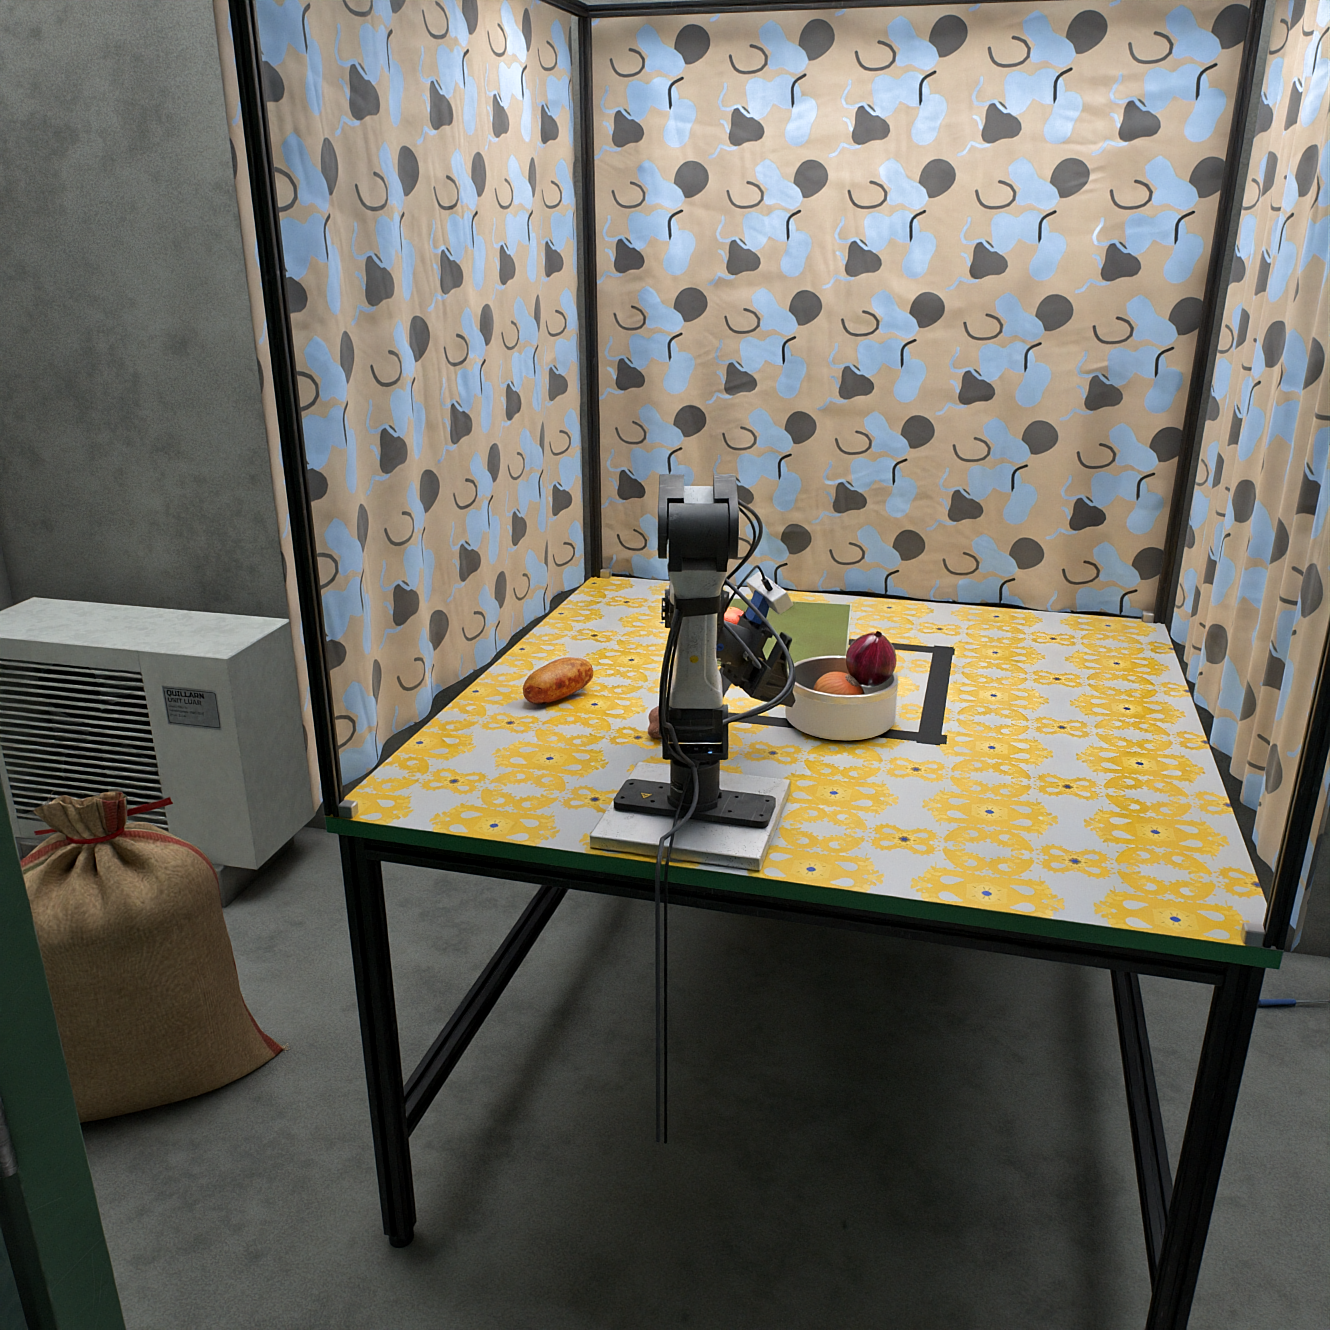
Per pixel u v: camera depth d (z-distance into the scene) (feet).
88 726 9.473
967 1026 7.483
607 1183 6.283
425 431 5.801
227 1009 6.836
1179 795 5.186
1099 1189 6.248
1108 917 4.300
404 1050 7.266
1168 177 6.558
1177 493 7.004
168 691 8.218
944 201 6.894
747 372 7.524
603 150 7.300
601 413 7.888
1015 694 6.249
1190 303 6.744
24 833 9.017
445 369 5.880
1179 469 6.954
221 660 8.022
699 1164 6.408
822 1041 7.348
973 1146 6.532
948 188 6.861
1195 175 6.511
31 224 8.501
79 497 9.230
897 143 6.875
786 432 7.607
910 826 4.926
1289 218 5.298
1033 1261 5.823
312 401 4.710
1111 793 5.203
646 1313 5.548
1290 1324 5.497
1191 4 6.251
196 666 8.089
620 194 7.364
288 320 4.296
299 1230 5.994
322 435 4.789
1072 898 4.418
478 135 5.948
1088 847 4.767
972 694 6.249
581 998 7.743
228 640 8.341
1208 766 5.453
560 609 7.547
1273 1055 7.231
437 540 6.042
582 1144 6.543
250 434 8.688
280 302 4.238
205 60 7.791
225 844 8.590
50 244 8.522
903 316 7.197
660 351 7.593
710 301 7.467
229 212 8.122
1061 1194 6.216
